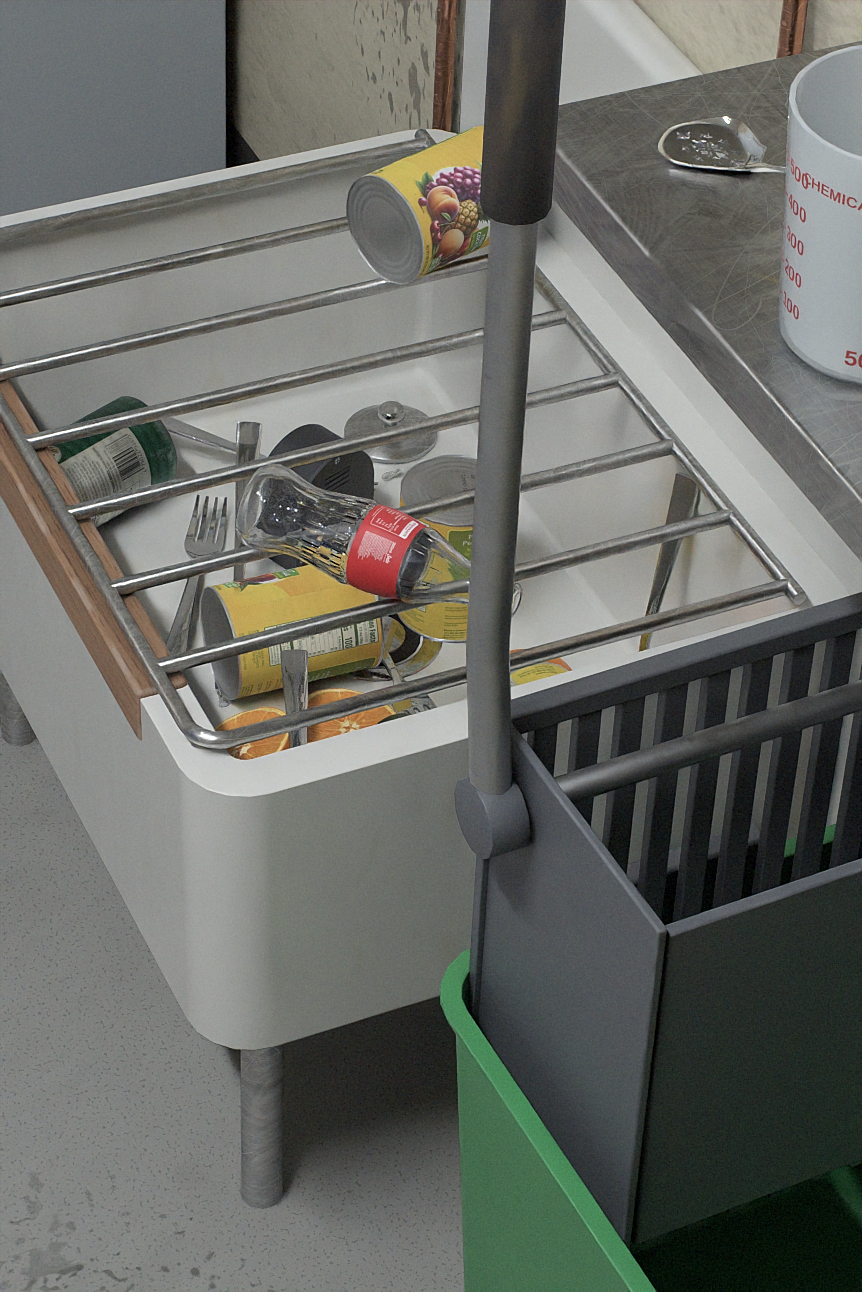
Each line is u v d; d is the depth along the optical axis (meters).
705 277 1.483
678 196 1.531
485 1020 1.841
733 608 1.981
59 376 2.350
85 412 2.379
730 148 1.562
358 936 1.973
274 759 1.881
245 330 2.396
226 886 1.908
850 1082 1.758
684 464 2.080
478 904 1.791
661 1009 1.641
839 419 1.406
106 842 2.094
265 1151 2.135
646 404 2.120
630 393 2.131
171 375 2.392
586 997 1.698
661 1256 2.053
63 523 2.012
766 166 1.540
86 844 2.422
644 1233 1.756
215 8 2.826
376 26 2.585
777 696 1.996
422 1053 2.280
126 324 2.347
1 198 2.854
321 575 2.184
